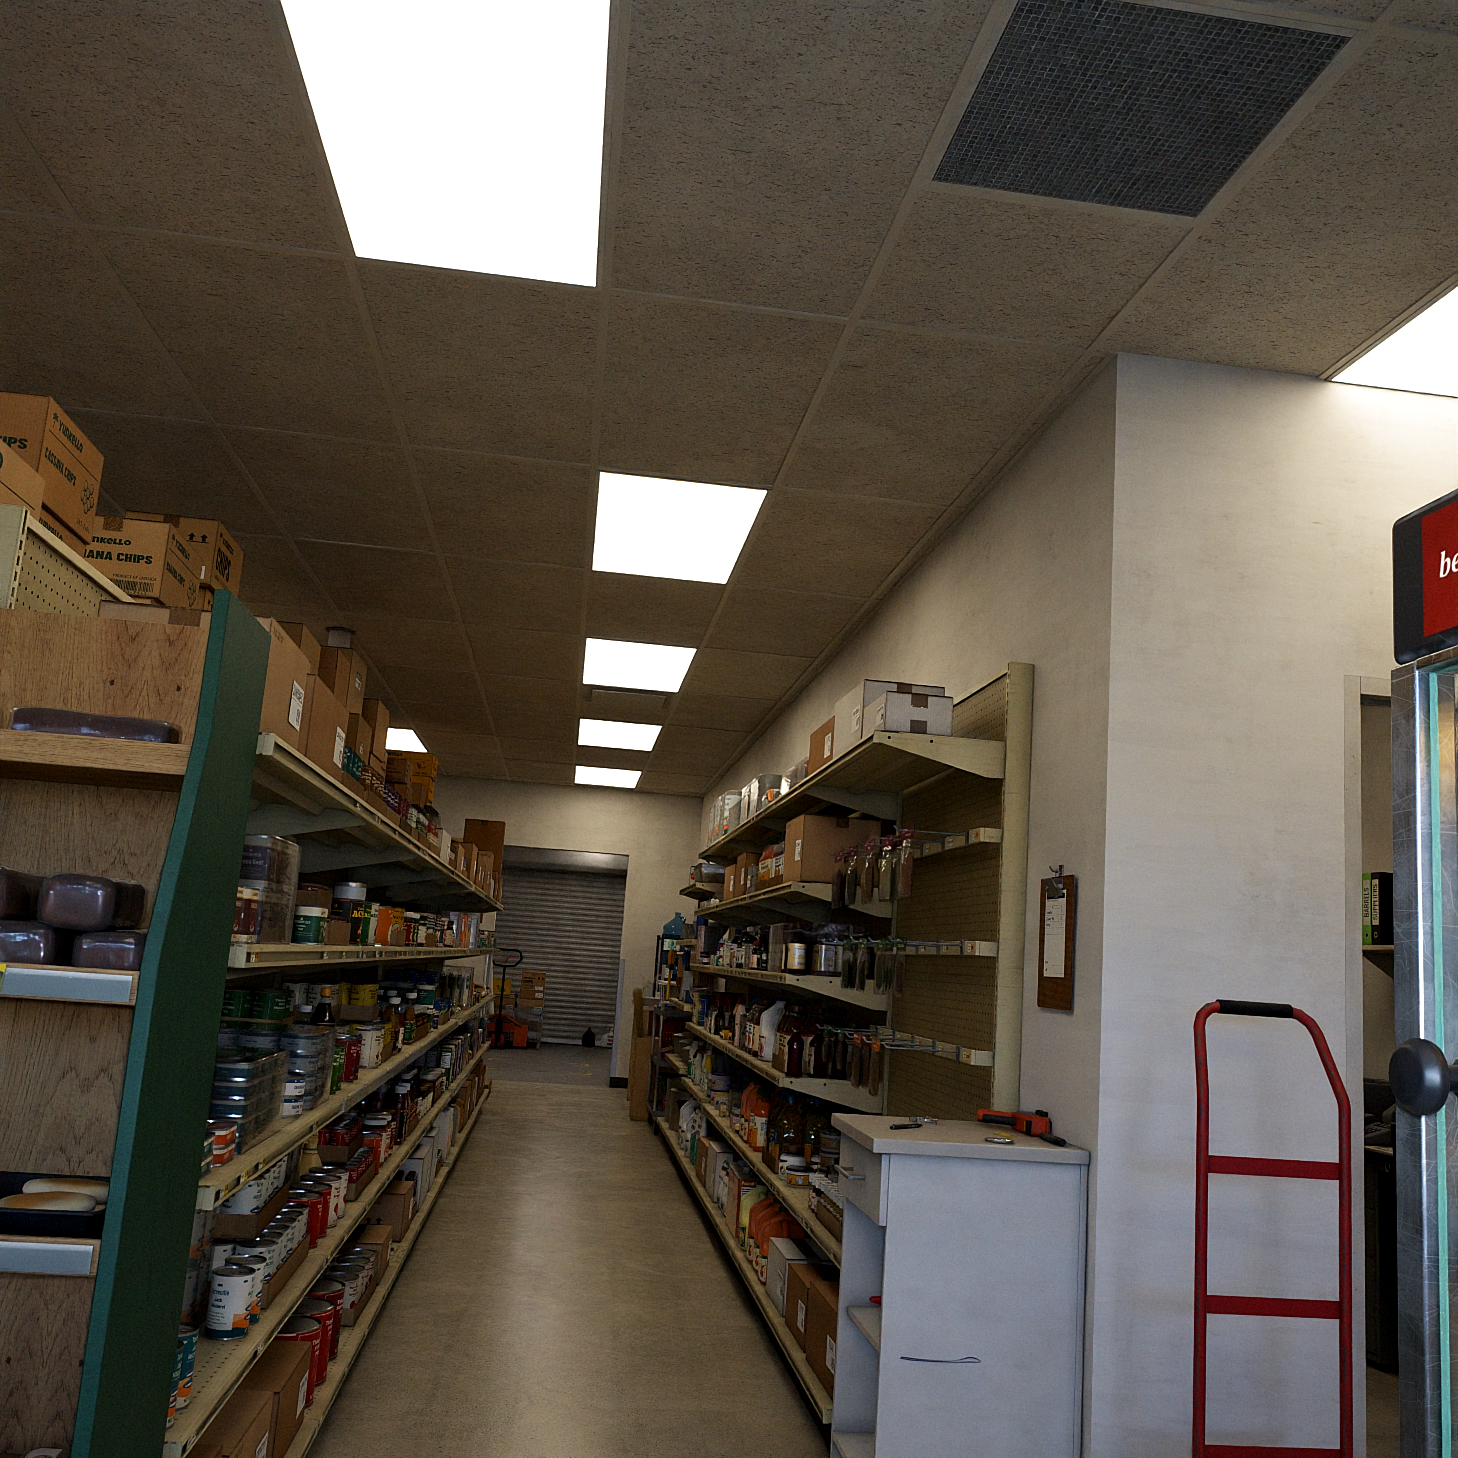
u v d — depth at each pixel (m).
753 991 8.280
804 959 4.949
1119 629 3.263
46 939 1.732
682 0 2.257
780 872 5.411
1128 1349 2.991
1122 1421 2.964
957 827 4.196
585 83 2.477
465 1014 7.323
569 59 2.414
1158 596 3.289
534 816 13.037
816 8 2.253
